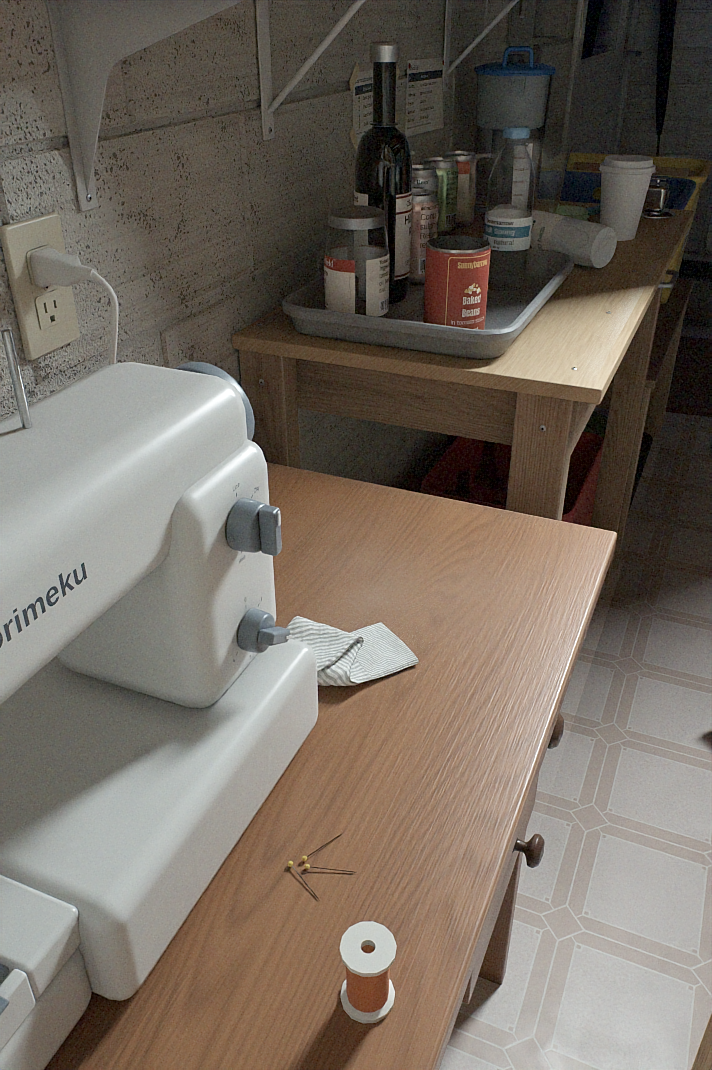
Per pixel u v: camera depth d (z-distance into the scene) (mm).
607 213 1503
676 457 2732
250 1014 479
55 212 780
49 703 564
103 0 718
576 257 1347
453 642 752
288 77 1106
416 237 1234
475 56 1762
